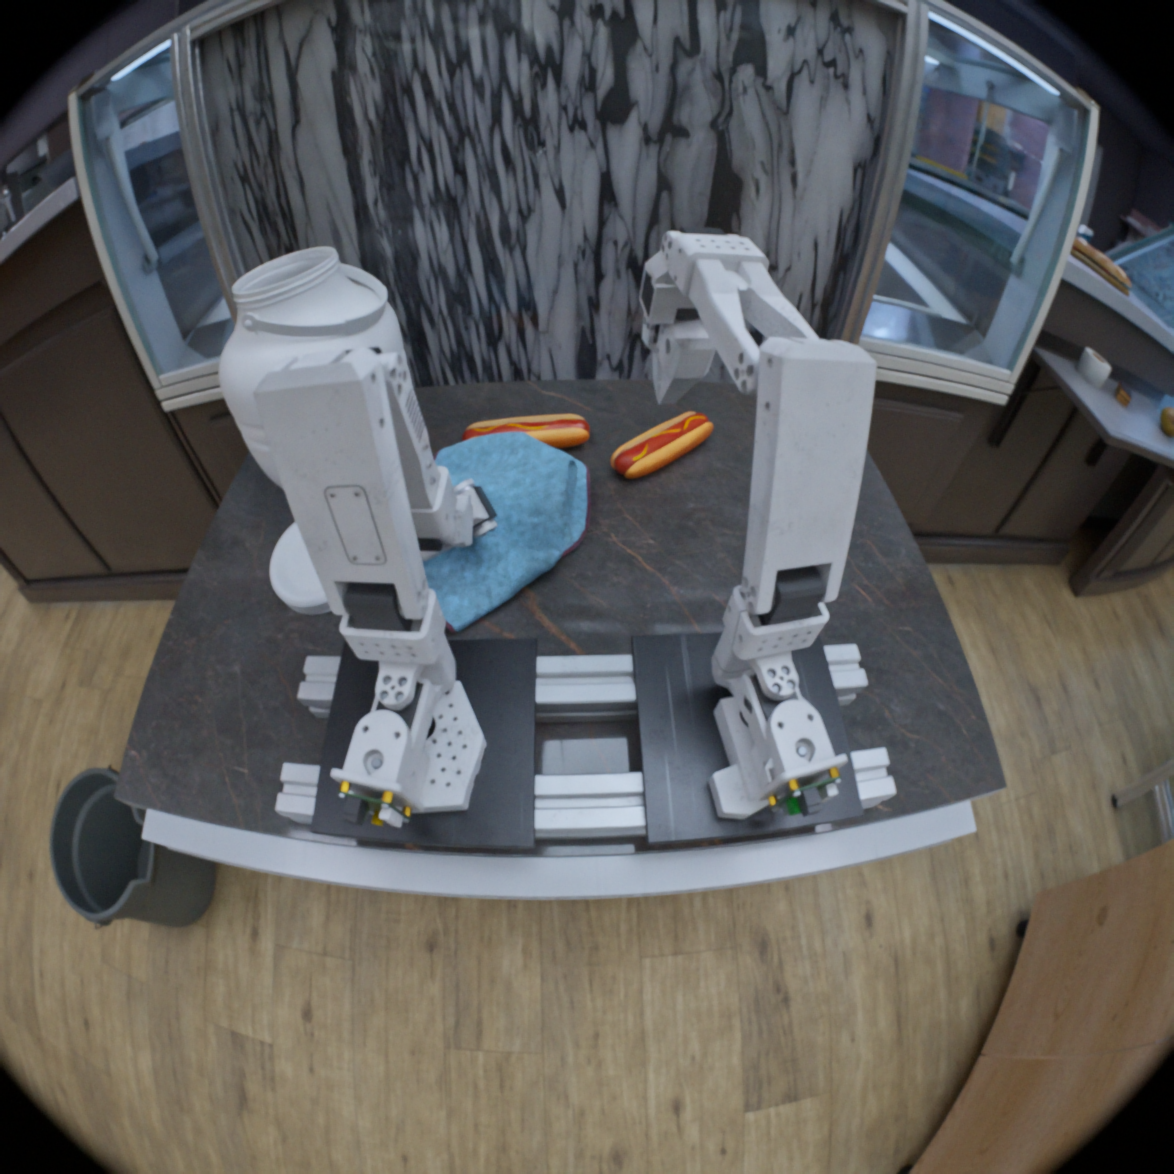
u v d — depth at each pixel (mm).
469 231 519
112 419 808
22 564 1151
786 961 828
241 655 445
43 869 776
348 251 519
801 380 204
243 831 350
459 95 377
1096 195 1688
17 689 1094
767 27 296
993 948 763
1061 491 1158
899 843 347
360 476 209
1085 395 668
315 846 350
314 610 466
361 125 389
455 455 569
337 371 178
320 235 495
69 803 685
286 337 385
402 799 275
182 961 748
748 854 353
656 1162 573
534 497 492
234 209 436
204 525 1109
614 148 441
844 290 572
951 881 882
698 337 346
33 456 821
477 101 386
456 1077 691
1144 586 1384
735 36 313
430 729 362
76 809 704
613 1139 613
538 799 347
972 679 429
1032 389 850
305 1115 582
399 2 263
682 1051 730
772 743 286
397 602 266
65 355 646
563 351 666
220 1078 588
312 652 449
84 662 1184
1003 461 1089
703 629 467
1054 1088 273
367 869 343
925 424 828
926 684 428
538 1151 594
